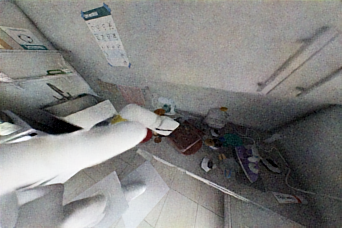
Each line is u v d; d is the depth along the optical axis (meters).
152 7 0.430
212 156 0.536
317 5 0.151
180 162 0.505
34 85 0.986
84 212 0.285
